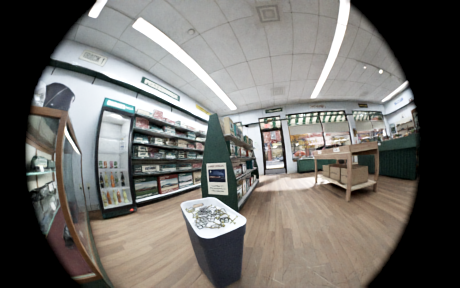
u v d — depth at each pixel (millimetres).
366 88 1513
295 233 749
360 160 1678
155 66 1981
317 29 747
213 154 1567
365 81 1250
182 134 3184
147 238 755
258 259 553
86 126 931
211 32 1353
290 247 589
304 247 526
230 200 1431
